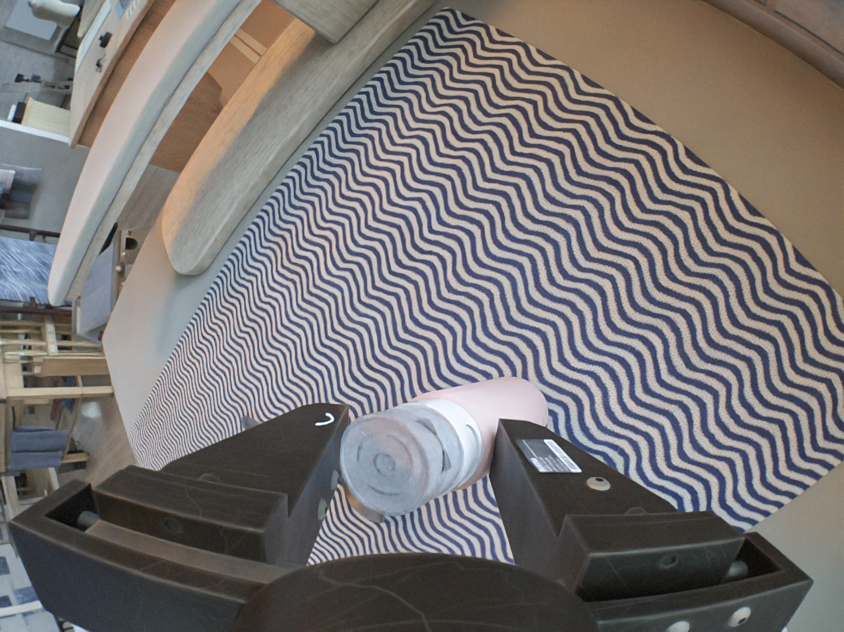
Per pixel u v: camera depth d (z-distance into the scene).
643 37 0.197
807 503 0.143
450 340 0.253
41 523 0.050
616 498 0.089
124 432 2.522
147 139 0.270
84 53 1.206
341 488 0.292
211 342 0.392
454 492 0.245
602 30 0.210
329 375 0.303
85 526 0.062
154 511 0.058
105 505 0.058
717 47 0.174
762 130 0.164
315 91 0.313
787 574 0.052
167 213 0.437
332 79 0.303
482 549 0.232
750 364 0.167
